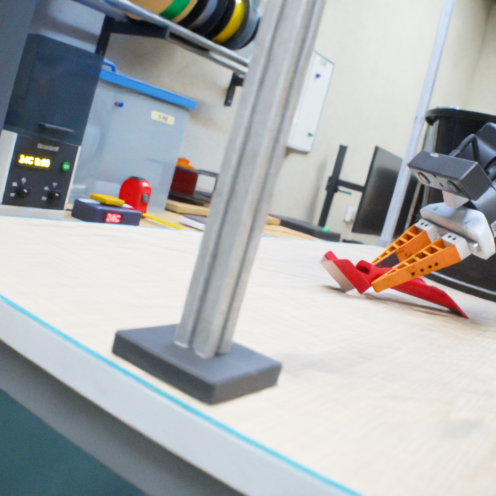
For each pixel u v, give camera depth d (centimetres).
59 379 28.7
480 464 25.8
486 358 48.6
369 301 61.2
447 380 38.9
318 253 90.3
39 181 77.9
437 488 22.5
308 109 227.7
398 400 32.4
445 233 63.1
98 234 57.4
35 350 29.5
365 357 39.6
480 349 51.6
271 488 22.2
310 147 237.2
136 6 122.4
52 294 34.6
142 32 135.1
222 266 27.4
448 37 332.8
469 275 89.6
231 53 152.0
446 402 34.0
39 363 29.3
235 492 24.2
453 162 59.2
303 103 223.6
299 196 243.5
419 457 25.2
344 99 250.8
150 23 138.6
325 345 40.0
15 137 72.8
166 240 64.8
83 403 29.0
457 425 30.5
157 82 162.3
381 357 40.6
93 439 28.6
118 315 34.3
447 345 49.8
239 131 27.2
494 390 39.1
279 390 29.4
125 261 49.0
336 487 20.8
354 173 279.0
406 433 27.7
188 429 24.3
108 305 35.7
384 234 135.2
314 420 26.7
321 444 24.3
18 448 78.4
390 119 295.6
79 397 29.2
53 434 83.4
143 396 25.7
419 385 36.2
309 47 27.1
